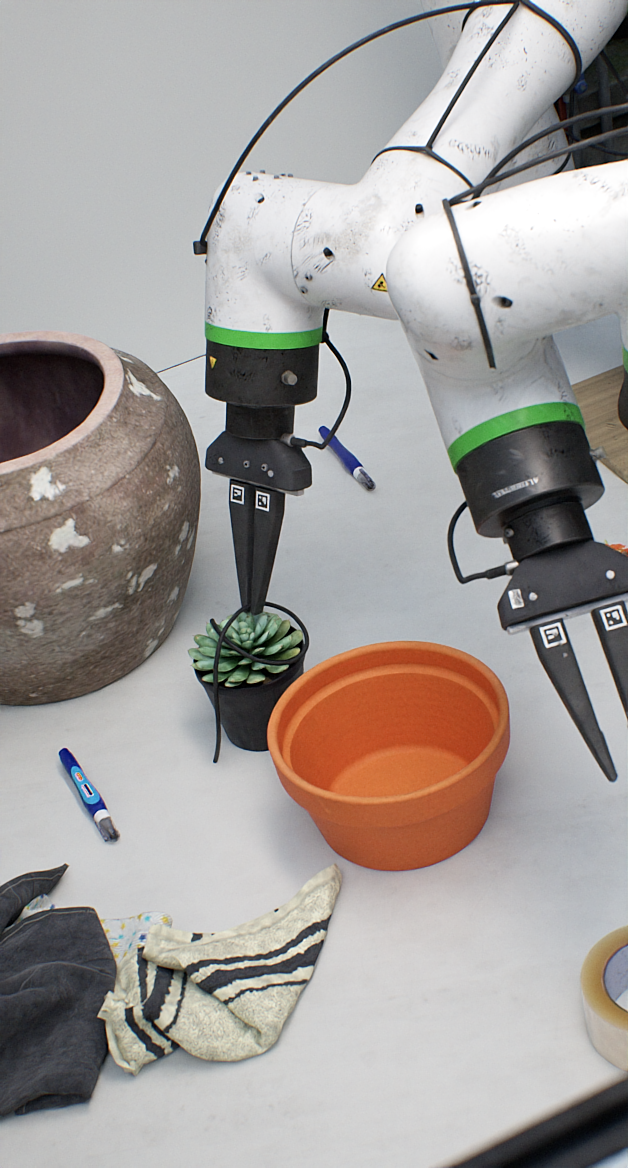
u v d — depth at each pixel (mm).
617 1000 1481
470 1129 1407
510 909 1575
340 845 1628
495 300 1269
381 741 1734
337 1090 1455
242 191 1603
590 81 3332
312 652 1890
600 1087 453
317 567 2003
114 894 1663
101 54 2152
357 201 1538
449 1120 1416
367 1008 1515
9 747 1847
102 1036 1510
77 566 1742
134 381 1837
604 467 2066
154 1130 1453
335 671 1700
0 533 1713
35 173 2190
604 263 1259
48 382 2006
